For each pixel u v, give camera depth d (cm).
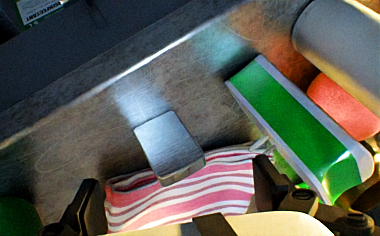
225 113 33.7
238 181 39.4
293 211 14.2
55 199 30.7
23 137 25.2
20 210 27.1
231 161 35.3
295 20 29.9
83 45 33.0
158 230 12.7
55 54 33.4
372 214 64.2
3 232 24.9
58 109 25.4
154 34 27.1
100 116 27.1
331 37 27.1
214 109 32.6
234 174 38.1
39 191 29.3
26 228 25.9
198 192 38.2
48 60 33.2
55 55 33.3
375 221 64.8
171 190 35.6
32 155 26.6
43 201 30.2
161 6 33.0
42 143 26.3
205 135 34.4
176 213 39.0
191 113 31.5
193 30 26.2
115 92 26.3
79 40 33.6
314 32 28.3
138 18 33.0
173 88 28.7
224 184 39.5
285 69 33.5
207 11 26.9
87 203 16.7
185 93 29.6
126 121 28.6
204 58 28.1
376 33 25.3
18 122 25.7
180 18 27.3
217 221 12.6
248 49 29.6
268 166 17.8
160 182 26.4
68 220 15.6
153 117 29.7
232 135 36.4
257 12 27.5
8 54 35.6
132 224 35.4
